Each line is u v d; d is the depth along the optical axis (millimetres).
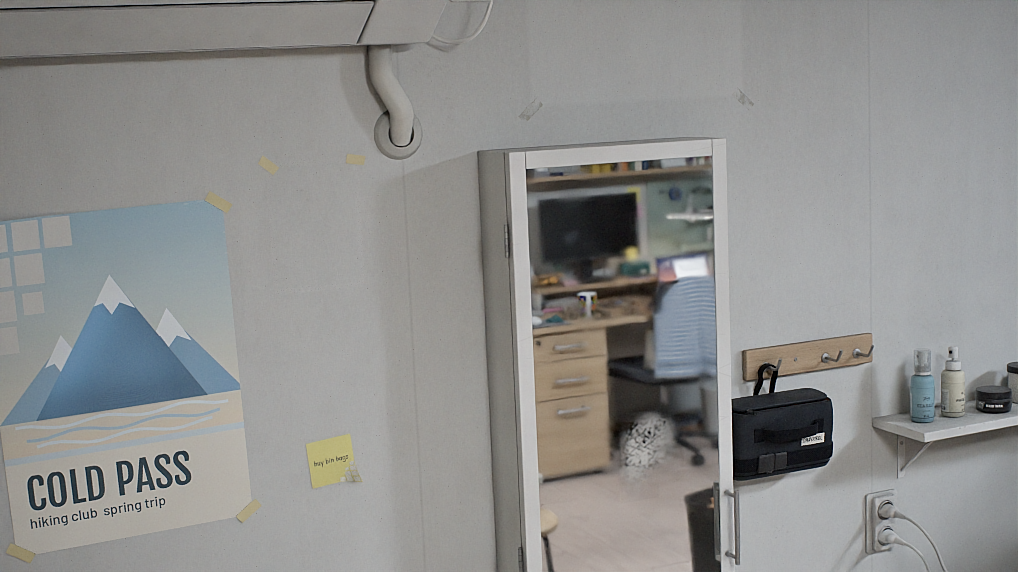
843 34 2587
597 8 2375
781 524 2656
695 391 2396
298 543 2265
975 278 2784
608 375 2323
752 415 2494
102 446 2117
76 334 2082
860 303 2673
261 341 2202
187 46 2019
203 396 2172
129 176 2090
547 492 2301
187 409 2164
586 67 2379
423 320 2310
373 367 2283
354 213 2240
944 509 2820
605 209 2285
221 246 2158
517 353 2249
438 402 2338
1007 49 2752
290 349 2223
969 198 2754
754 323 2578
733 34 2490
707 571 2449
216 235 2152
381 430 2302
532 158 2219
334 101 2206
